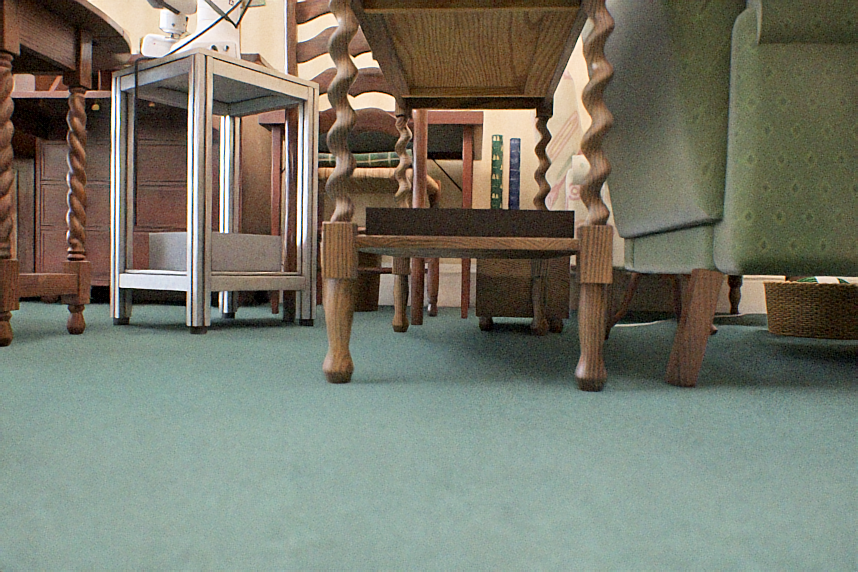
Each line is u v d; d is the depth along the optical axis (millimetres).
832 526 453
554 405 844
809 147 946
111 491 497
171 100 1932
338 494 499
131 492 495
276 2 3093
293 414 766
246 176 2698
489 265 1829
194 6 2373
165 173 2671
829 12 926
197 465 565
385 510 468
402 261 1759
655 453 628
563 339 1662
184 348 1350
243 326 1861
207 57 1617
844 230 945
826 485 541
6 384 921
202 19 1818
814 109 944
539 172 1732
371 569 376
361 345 1457
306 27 3085
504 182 3035
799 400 907
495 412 796
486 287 1831
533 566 383
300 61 2005
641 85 1206
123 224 1826
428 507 475
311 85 1885
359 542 413
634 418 777
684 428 731
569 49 1272
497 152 2713
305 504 477
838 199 945
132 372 1041
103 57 1769
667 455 622
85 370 1053
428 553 398
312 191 1906
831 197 945
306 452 610
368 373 1073
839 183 944
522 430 709
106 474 537
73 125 1554
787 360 1330
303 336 1623
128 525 433
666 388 982
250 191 2749
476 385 979
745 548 414
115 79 1822
